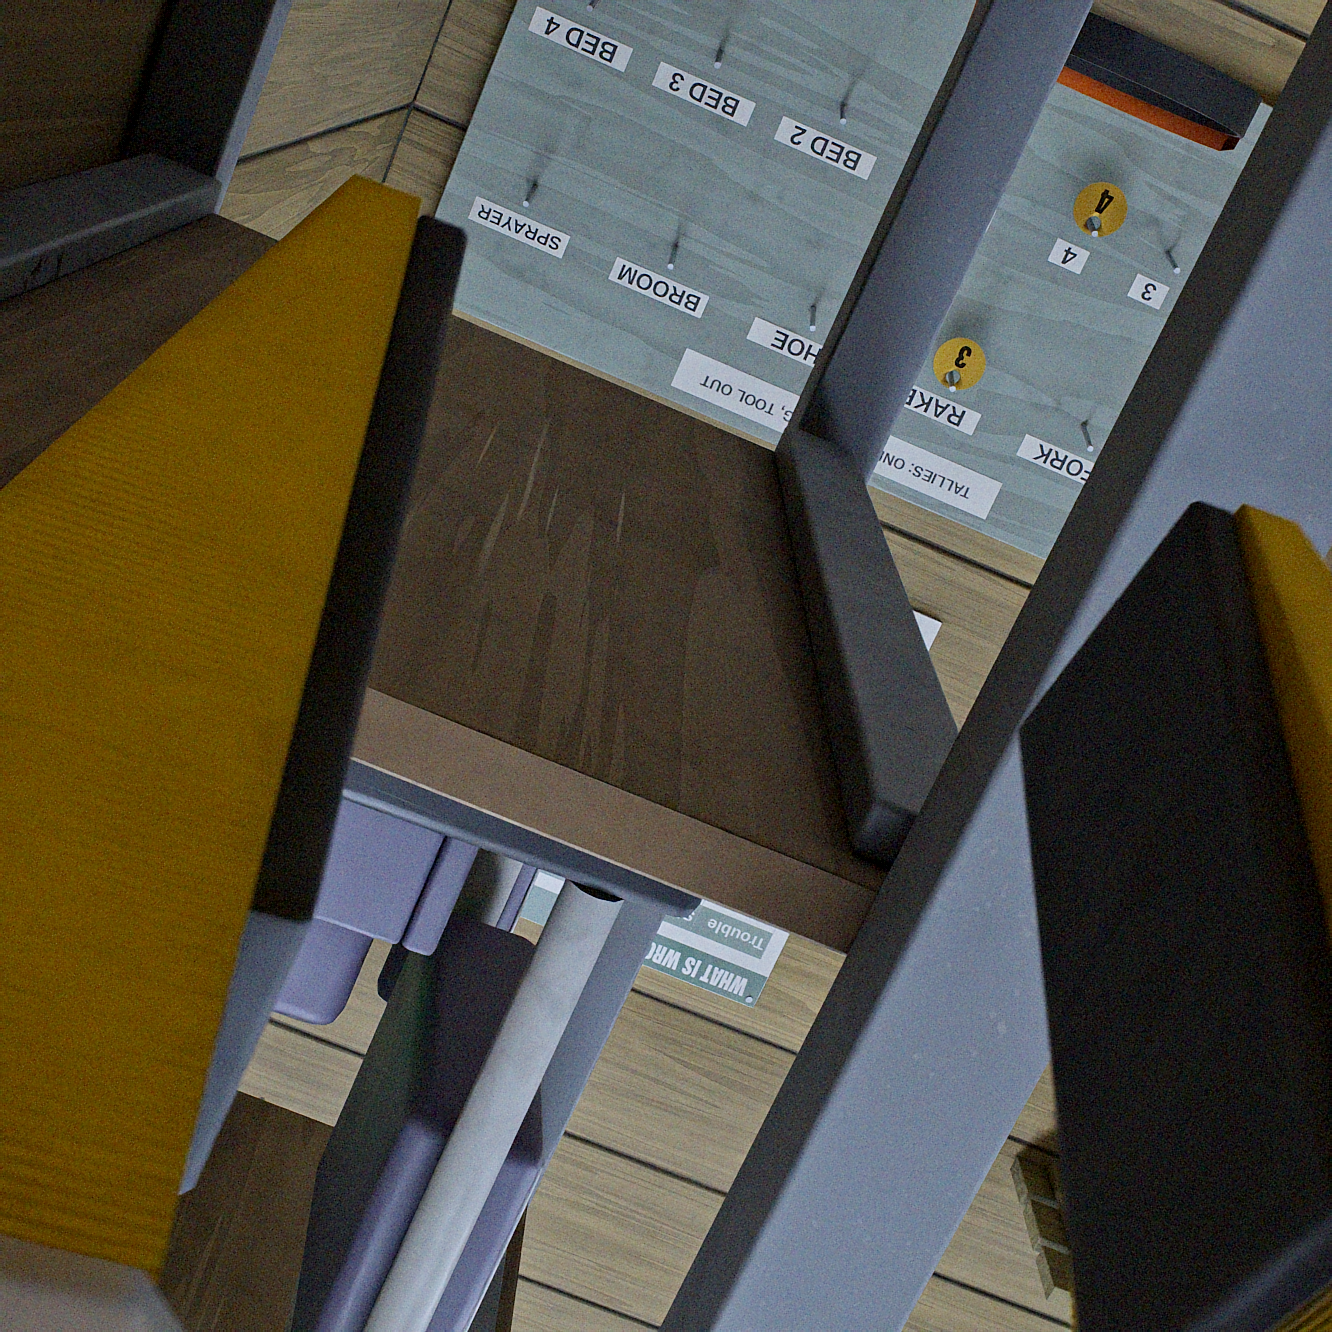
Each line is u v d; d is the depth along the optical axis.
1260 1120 0.062
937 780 0.405
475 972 0.562
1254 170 0.362
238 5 0.773
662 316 1.741
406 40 1.512
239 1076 0.056
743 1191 0.424
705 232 1.719
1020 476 1.779
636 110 1.689
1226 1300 0.061
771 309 1.738
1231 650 0.074
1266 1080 0.063
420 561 0.490
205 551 0.054
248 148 1.065
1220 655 0.074
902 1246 0.401
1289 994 0.063
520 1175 0.493
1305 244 0.340
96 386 0.513
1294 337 0.345
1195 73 1.315
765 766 0.456
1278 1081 0.062
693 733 0.457
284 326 0.063
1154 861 0.074
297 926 0.051
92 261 0.625
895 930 0.392
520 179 1.708
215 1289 0.786
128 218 0.651
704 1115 2.000
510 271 1.732
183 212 0.730
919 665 0.538
